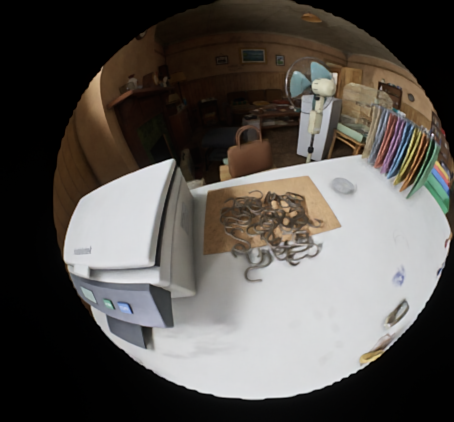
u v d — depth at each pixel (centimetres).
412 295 13.3
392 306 14.5
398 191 37.9
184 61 223.0
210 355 13.8
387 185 40.6
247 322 18.8
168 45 167.4
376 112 35.6
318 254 27.0
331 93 57.4
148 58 76.1
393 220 29.8
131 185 24.0
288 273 25.0
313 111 73.6
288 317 19.0
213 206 38.2
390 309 14.3
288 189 41.2
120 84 47.8
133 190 22.6
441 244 16.5
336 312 18.1
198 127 354.8
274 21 138.1
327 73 60.7
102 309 9.2
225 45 221.2
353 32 82.3
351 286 21.0
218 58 244.9
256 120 205.6
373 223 30.4
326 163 51.2
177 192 27.9
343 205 35.8
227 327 18.1
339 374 6.6
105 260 11.9
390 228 28.3
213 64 254.5
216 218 35.2
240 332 17.5
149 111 97.8
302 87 63.4
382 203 34.8
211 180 169.5
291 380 9.0
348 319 16.4
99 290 10.3
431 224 24.4
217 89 307.7
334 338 14.4
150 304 12.0
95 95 27.7
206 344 15.4
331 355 11.8
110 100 43.1
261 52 255.1
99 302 9.5
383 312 14.6
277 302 21.2
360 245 26.9
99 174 62.2
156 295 13.2
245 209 36.0
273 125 257.4
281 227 29.7
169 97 226.6
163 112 136.7
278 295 22.1
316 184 42.6
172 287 15.8
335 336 14.7
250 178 46.4
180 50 194.4
